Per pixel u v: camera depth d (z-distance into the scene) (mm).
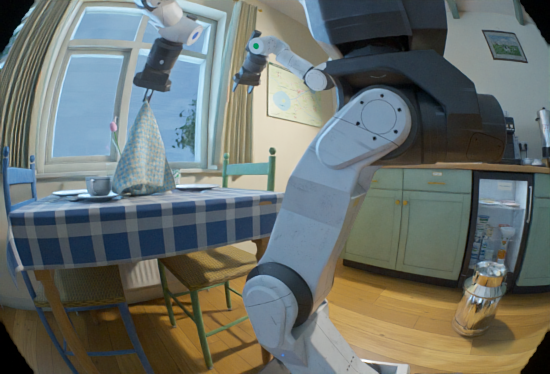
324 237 355
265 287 366
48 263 271
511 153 958
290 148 2072
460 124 232
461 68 1393
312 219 365
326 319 452
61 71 852
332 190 317
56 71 792
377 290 1418
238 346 908
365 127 277
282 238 395
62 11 492
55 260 286
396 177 1510
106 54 1083
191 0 1268
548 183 590
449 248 1210
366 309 1196
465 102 218
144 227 441
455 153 258
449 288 1217
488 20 932
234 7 1425
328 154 306
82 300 440
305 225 372
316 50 2313
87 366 292
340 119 294
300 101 2117
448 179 1222
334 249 362
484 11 910
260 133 1832
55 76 797
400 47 295
